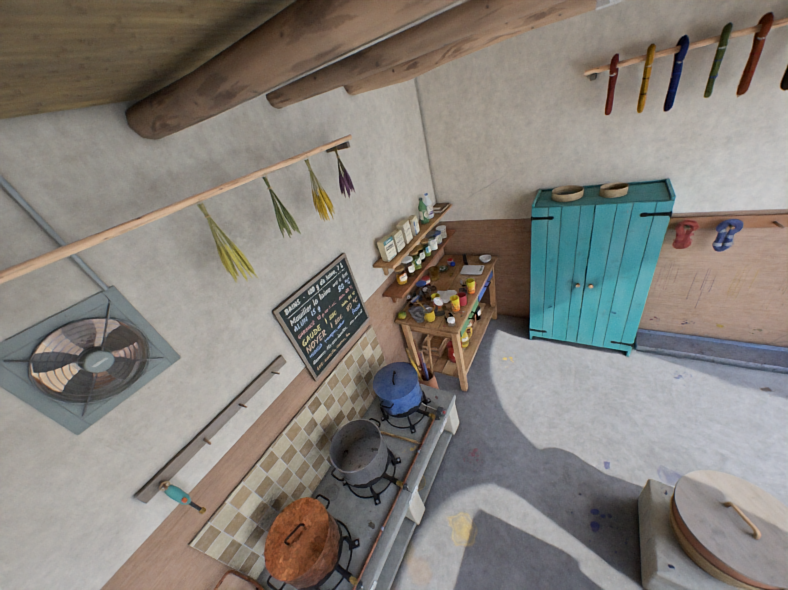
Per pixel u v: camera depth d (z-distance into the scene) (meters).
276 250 1.592
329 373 2.055
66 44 0.533
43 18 0.439
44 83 0.674
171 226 1.178
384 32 0.539
